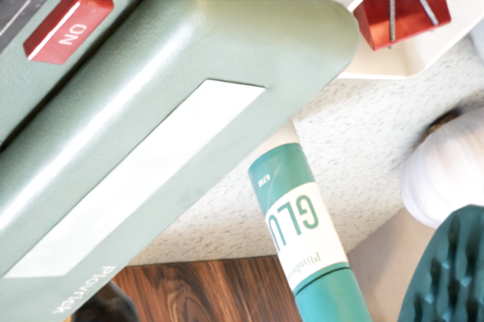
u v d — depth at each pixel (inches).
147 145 12.32
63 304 15.13
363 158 22.68
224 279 23.63
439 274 4.66
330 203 23.99
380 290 27.43
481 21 18.98
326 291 17.91
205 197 20.91
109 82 11.46
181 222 21.39
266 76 12.24
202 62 11.40
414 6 16.84
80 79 11.72
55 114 11.91
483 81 22.04
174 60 11.20
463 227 4.52
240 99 12.37
